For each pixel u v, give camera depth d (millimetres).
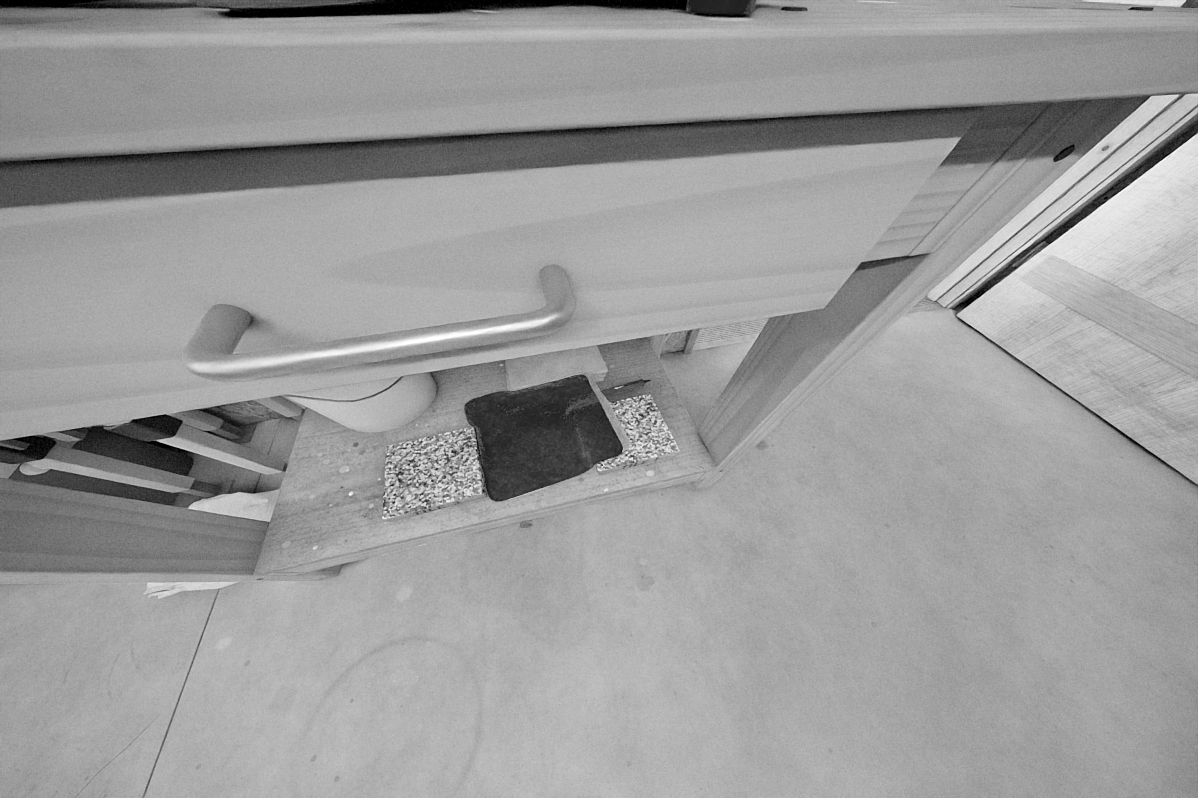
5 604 626
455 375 744
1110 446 865
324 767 504
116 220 88
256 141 72
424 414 679
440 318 141
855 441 866
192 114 67
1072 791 498
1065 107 142
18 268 92
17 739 518
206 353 100
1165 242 757
